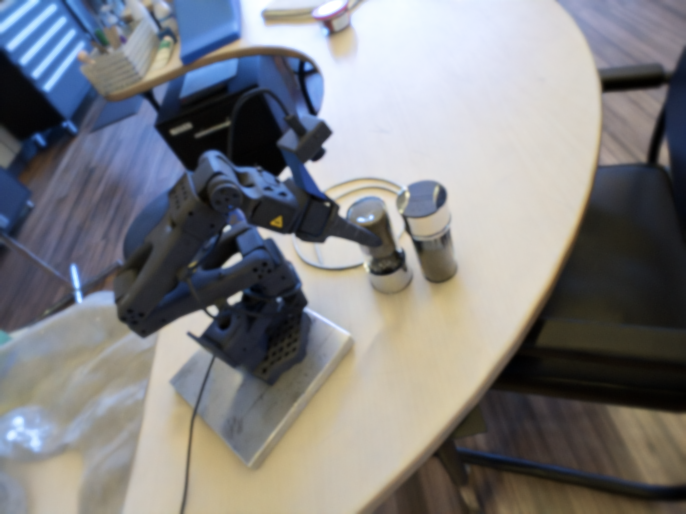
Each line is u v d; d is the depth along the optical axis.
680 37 1.728
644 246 0.712
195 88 1.444
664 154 1.392
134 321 0.366
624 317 0.644
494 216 0.508
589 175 0.500
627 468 0.912
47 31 3.360
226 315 0.429
